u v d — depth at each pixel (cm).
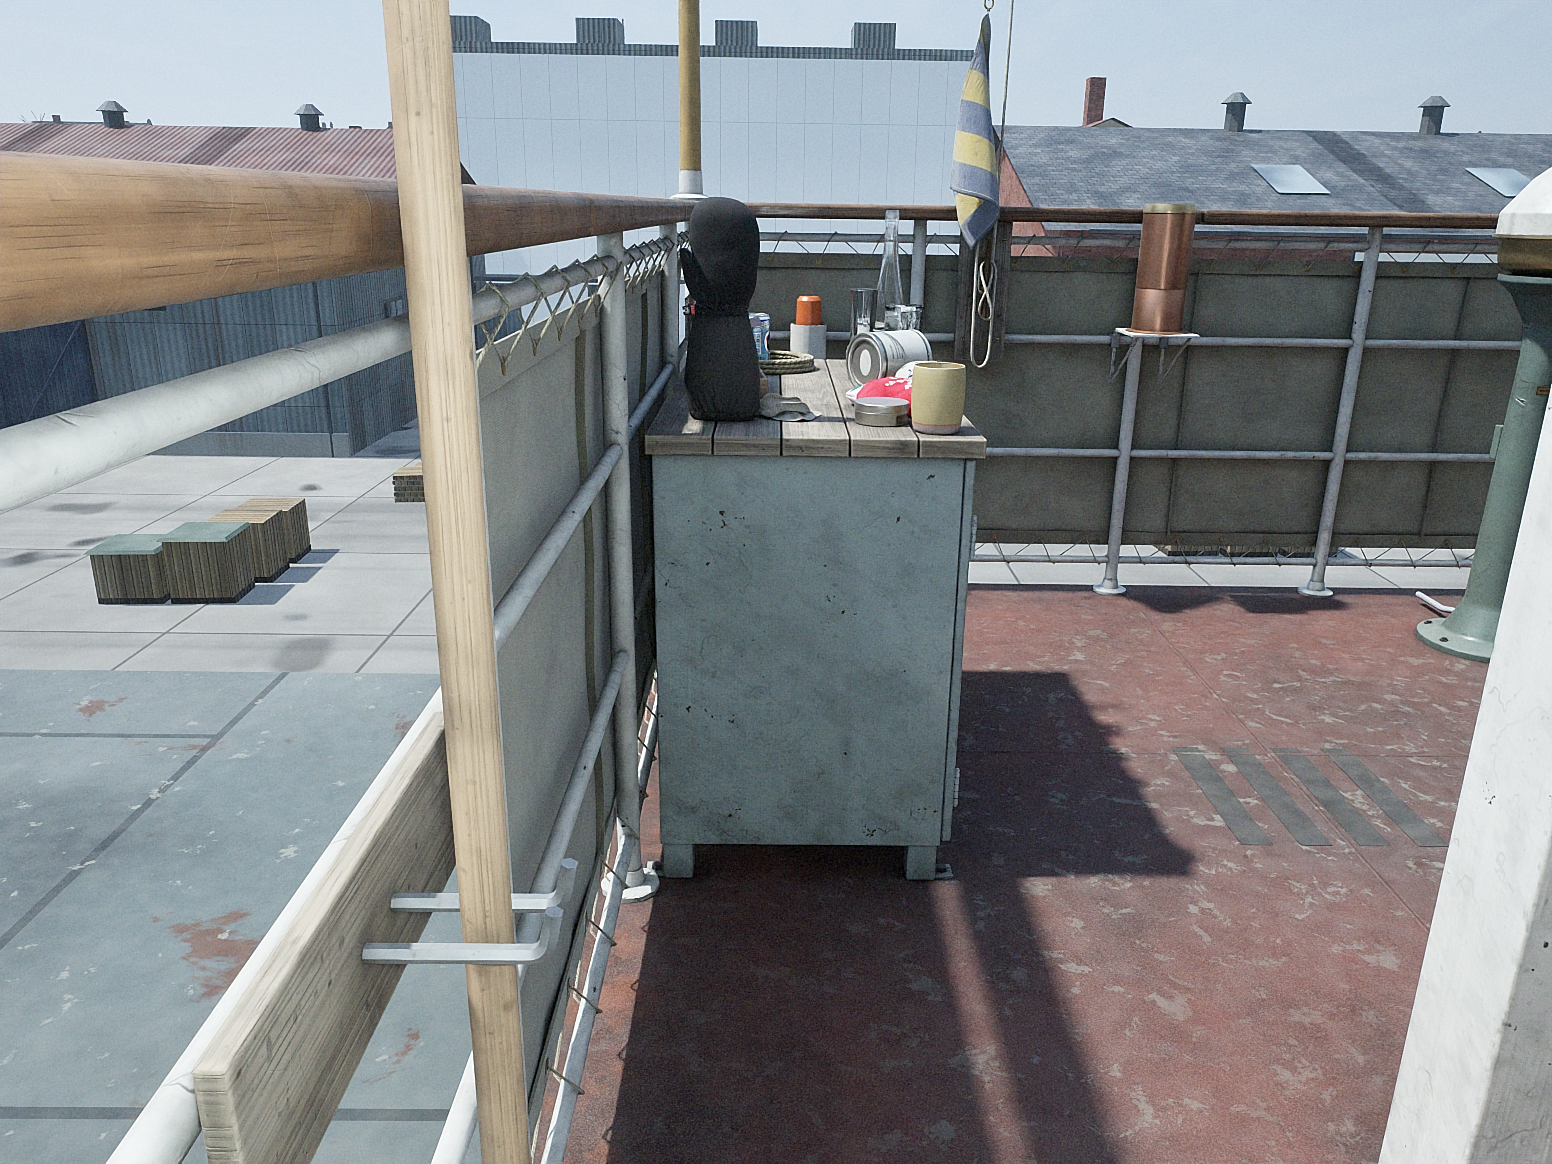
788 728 187.9
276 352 53.7
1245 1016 165.4
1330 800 226.6
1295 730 257.3
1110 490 343.7
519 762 123.9
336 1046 53.5
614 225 117.6
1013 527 345.9
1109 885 197.0
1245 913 189.7
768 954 177.5
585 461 153.0
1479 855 119.0
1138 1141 142.9
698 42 300.6
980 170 288.7
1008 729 255.6
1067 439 339.3
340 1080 54.1
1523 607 112.5
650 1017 163.3
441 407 49.7
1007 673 286.5
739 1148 140.9
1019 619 324.4
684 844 195.1
